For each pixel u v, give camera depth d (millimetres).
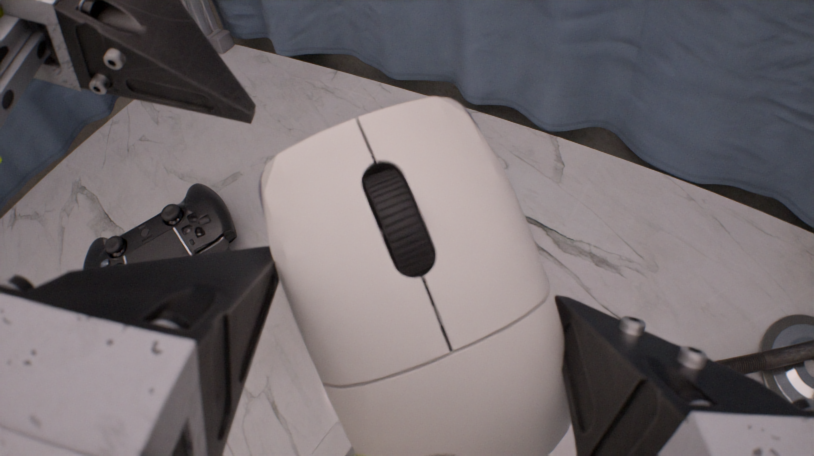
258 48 818
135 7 132
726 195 508
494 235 112
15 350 54
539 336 115
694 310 387
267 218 114
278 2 634
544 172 501
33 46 125
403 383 108
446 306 108
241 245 491
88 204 563
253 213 516
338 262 108
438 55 586
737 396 80
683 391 85
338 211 109
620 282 414
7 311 59
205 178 560
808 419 70
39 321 59
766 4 312
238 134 602
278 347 416
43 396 50
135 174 584
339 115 598
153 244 444
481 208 112
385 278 107
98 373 55
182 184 559
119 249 435
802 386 323
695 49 379
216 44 724
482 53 524
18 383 51
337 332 108
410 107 115
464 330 109
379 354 108
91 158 620
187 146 602
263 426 374
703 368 93
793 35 322
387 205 106
